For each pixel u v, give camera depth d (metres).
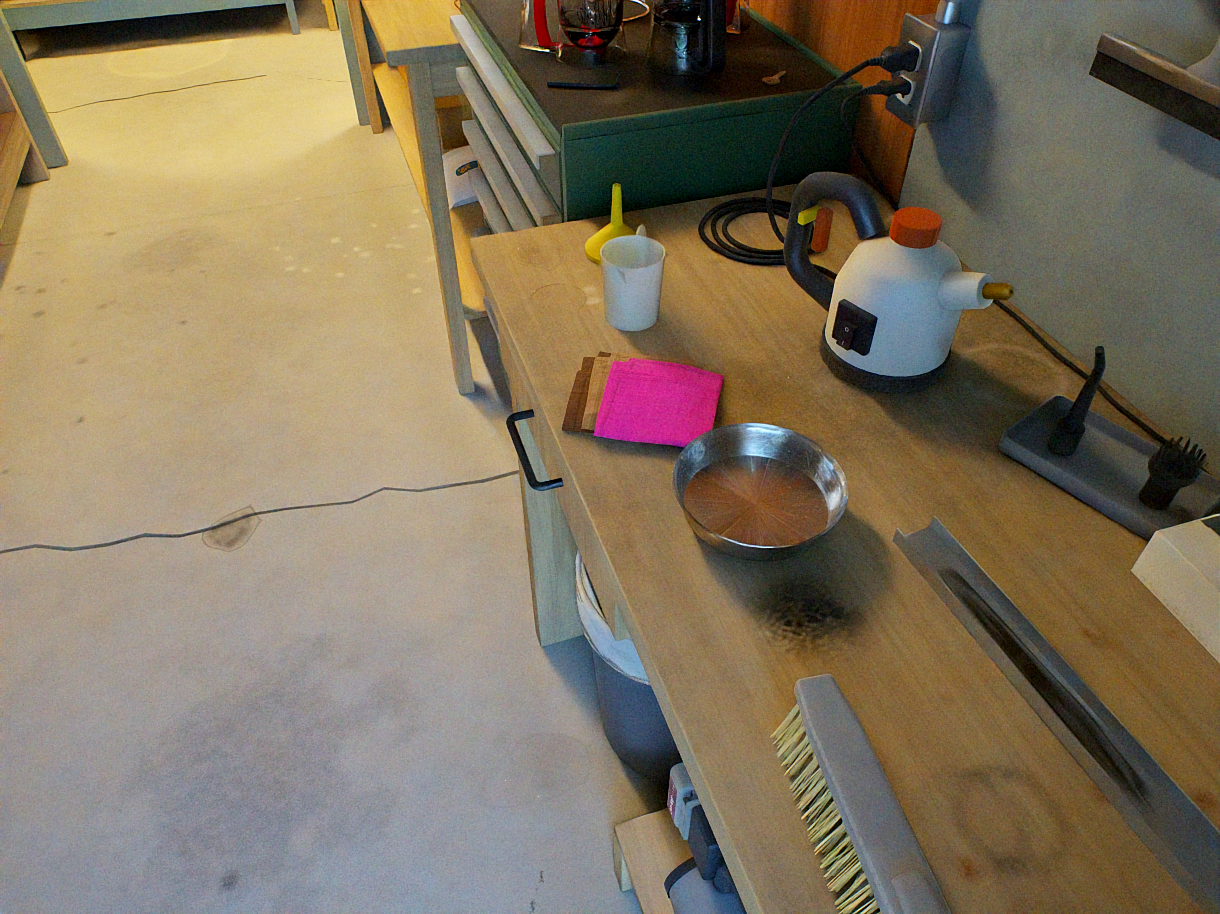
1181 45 0.761
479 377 2.302
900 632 0.688
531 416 1.024
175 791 1.486
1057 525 0.769
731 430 0.804
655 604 0.709
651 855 1.249
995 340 0.968
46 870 1.393
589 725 1.572
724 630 0.690
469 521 1.932
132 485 2.018
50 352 2.390
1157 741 0.620
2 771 1.514
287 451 2.098
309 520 1.936
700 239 1.130
